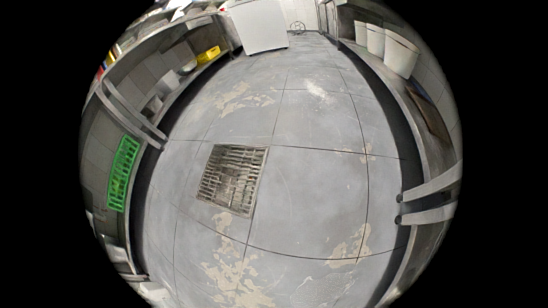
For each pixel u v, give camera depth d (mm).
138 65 427
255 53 1223
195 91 1042
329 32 1030
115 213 333
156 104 643
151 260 297
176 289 196
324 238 299
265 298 210
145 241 379
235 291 237
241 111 641
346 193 347
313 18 1444
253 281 261
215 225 391
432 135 131
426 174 124
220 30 832
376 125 422
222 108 706
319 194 370
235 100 712
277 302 193
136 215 505
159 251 343
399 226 209
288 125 523
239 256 321
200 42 1004
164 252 341
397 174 304
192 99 951
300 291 211
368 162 368
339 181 372
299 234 326
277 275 265
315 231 318
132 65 297
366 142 403
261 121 569
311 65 765
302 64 795
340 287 176
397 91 252
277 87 680
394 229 215
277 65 857
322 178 392
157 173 617
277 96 635
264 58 1026
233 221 388
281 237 333
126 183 401
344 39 699
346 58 790
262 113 594
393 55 235
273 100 625
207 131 638
